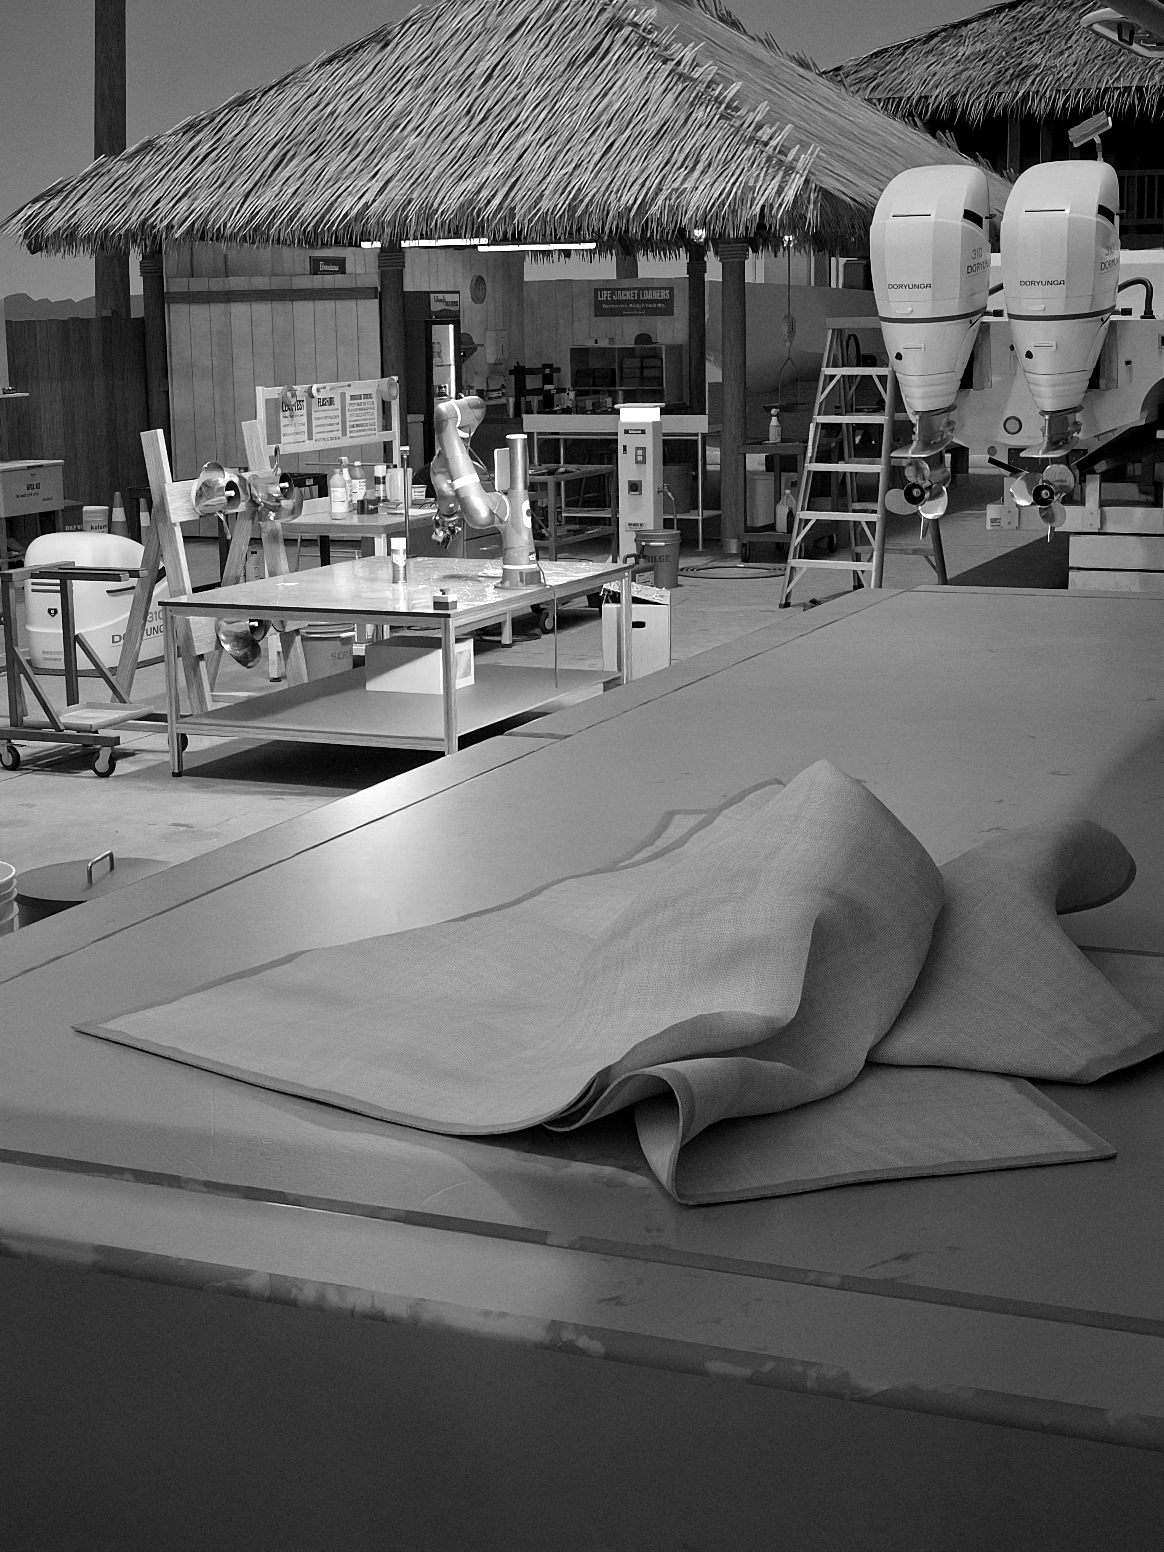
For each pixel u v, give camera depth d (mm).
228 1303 438
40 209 18361
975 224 12956
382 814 847
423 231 17272
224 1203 472
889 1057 541
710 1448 403
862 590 1476
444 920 687
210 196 17845
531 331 25255
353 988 615
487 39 18680
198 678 10297
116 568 9641
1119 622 1292
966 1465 385
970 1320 412
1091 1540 379
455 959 622
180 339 19006
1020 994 548
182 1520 452
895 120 22726
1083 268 12528
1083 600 1388
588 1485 414
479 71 18309
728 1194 468
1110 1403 380
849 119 20361
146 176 18307
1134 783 864
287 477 10757
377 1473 432
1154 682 1089
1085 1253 440
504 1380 417
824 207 16330
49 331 18108
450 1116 517
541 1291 427
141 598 10389
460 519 12230
